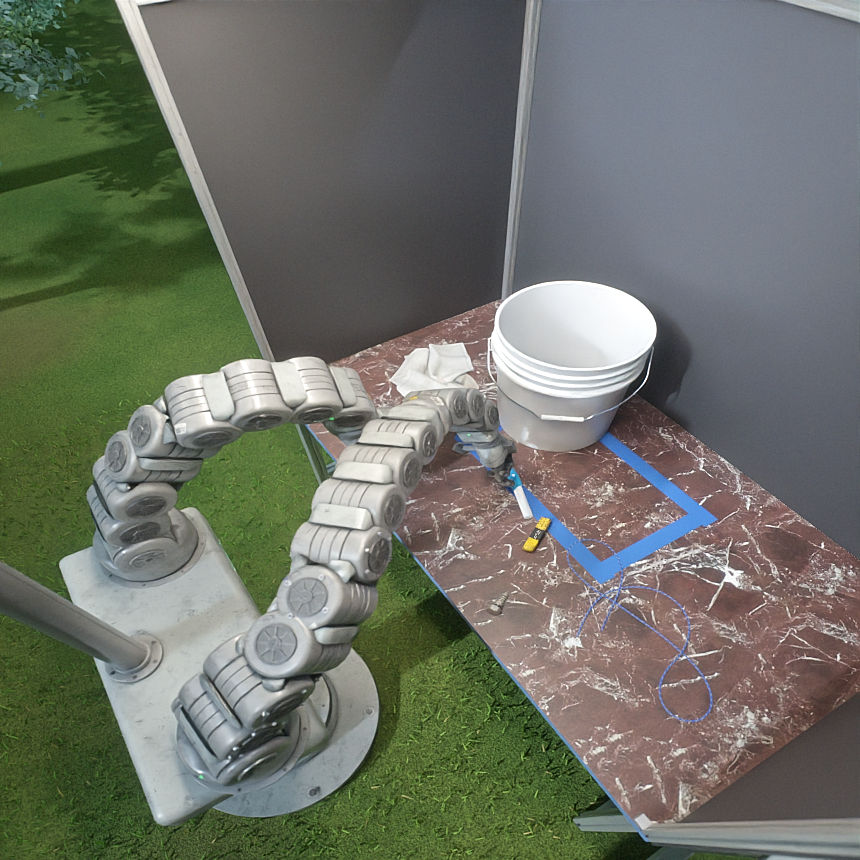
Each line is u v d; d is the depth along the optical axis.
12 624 1.995
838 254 1.011
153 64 0.986
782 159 1.003
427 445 1.005
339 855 1.580
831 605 1.264
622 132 1.231
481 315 1.866
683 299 1.335
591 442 1.526
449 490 1.466
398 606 2.003
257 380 0.929
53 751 1.752
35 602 0.798
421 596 2.023
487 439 1.277
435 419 1.045
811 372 1.172
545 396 1.334
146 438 0.946
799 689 1.162
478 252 1.704
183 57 1.013
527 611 1.271
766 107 0.980
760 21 0.920
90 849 1.601
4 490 2.332
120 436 0.998
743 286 1.193
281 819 1.634
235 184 1.219
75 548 2.167
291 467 2.370
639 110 1.172
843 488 1.257
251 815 1.603
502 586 1.308
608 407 1.396
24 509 2.276
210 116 1.101
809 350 1.151
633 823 1.039
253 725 0.819
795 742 1.066
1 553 2.161
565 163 1.405
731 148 1.063
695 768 1.082
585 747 1.107
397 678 1.858
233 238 1.306
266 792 1.636
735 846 0.701
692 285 1.295
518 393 1.381
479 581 1.316
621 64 1.151
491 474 1.361
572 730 1.126
